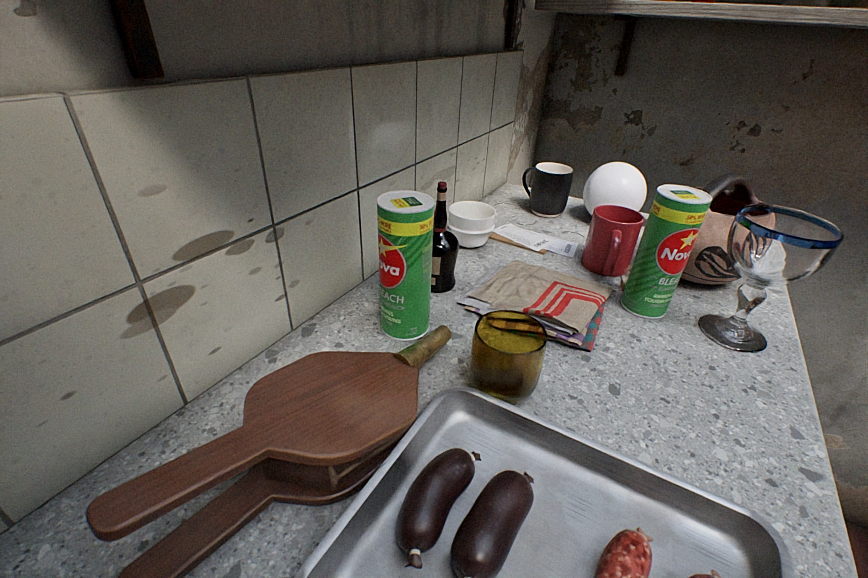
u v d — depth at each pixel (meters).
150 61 0.330
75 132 0.303
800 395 0.514
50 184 0.299
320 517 0.362
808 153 0.993
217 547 0.335
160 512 0.280
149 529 0.347
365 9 0.527
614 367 0.540
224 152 0.406
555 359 0.547
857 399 1.174
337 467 0.358
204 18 0.368
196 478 0.302
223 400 0.463
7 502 0.335
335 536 0.321
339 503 0.374
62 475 0.365
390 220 0.474
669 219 0.556
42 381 0.331
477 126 0.871
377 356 0.490
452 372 0.517
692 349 0.578
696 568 0.341
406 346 0.553
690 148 1.102
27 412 0.329
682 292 0.701
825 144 0.971
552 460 0.417
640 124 1.133
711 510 0.364
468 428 0.445
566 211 0.973
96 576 0.317
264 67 0.431
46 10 0.282
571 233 0.874
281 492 0.367
